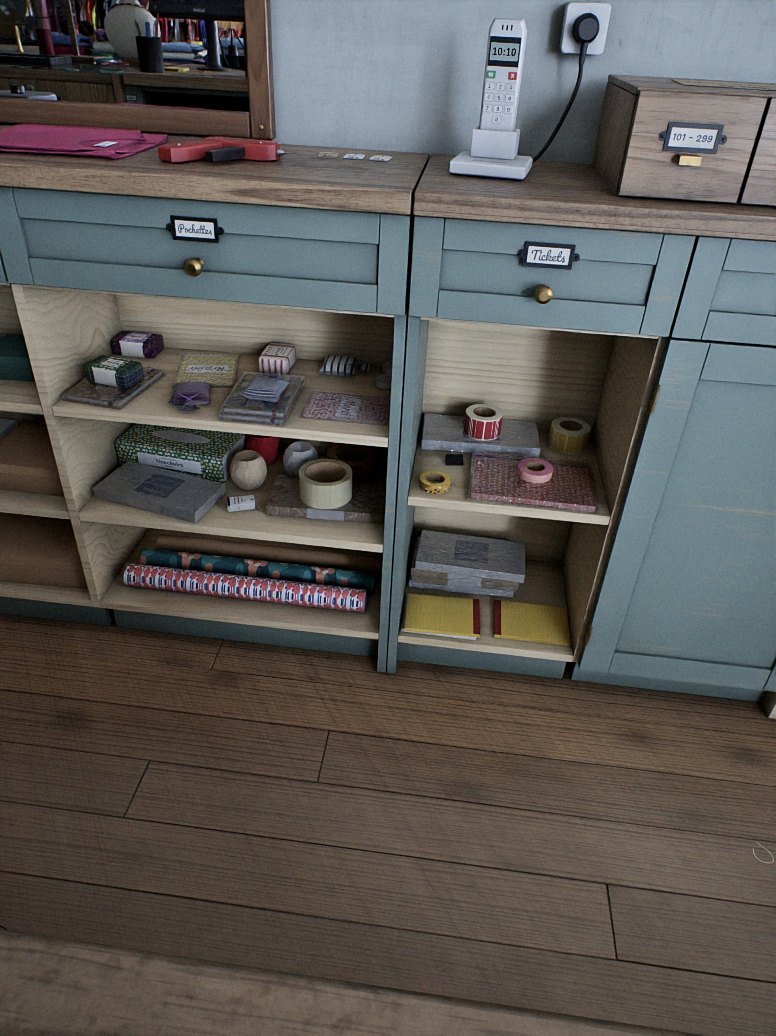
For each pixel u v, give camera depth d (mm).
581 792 1270
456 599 1490
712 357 1016
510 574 1456
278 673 1469
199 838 1169
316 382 1338
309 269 1020
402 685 1457
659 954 1052
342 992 163
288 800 1233
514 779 1287
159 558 1528
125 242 1030
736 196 930
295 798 1237
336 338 1395
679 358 1022
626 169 927
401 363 1097
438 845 1177
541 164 1151
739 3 1073
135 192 968
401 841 1180
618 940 1066
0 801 1209
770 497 1137
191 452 1424
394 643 1432
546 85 1160
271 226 986
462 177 1025
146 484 1389
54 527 1540
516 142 1034
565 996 1001
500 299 1005
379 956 1034
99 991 161
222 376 1333
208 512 1358
